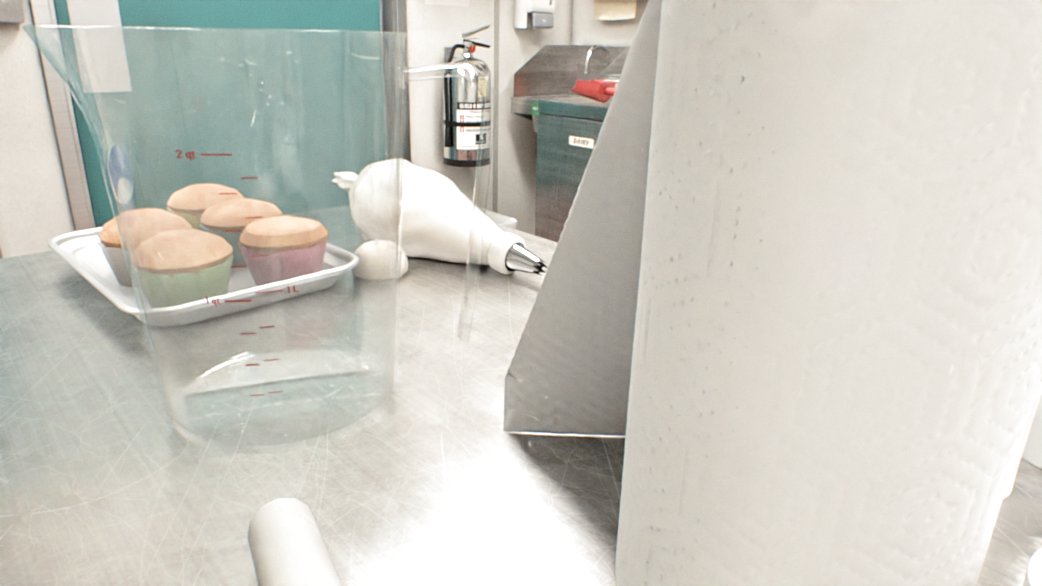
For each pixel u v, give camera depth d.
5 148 1.741
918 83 0.146
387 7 2.376
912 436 0.174
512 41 2.742
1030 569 0.186
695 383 0.185
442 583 0.245
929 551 0.186
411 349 0.427
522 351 0.330
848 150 0.152
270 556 0.217
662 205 0.187
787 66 0.151
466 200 0.591
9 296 0.496
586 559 0.258
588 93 2.092
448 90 2.457
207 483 0.296
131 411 0.350
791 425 0.177
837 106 0.150
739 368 0.177
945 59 0.144
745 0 0.152
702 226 0.173
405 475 0.305
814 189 0.157
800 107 0.153
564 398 0.331
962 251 0.157
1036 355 0.173
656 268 0.193
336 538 0.265
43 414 0.345
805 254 0.162
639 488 0.215
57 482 0.294
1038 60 0.143
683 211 0.178
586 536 0.270
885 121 0.149
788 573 0.191
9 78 1.709
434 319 0.473
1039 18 0.140
